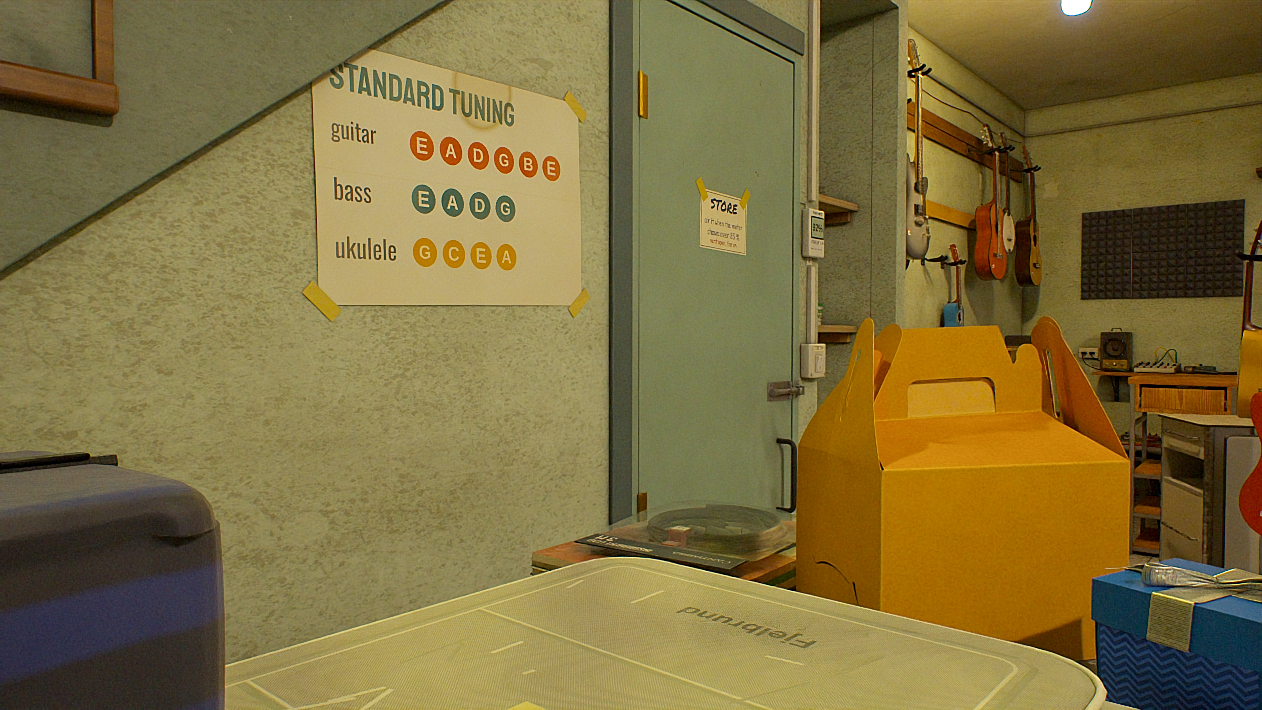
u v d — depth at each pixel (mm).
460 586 1074
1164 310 5451
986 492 647
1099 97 5652
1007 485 651
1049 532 661
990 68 5044
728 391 1537
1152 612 521
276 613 887
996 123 5497
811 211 1728
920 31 4434
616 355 1284
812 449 750
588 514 1256
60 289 732
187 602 287
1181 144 5374
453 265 1055
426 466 1031
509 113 1121
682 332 1426
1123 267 5580
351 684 416
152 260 788
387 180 979
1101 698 411
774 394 1636
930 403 723
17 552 249
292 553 900
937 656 454
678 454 1423
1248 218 5153
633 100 1313
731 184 1532
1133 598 533
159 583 282
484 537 1103
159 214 792
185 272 811
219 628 300
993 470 648
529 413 1161
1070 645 668
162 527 280
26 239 694
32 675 249
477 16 1079
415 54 1008
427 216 1024
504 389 1125
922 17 4239
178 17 782
